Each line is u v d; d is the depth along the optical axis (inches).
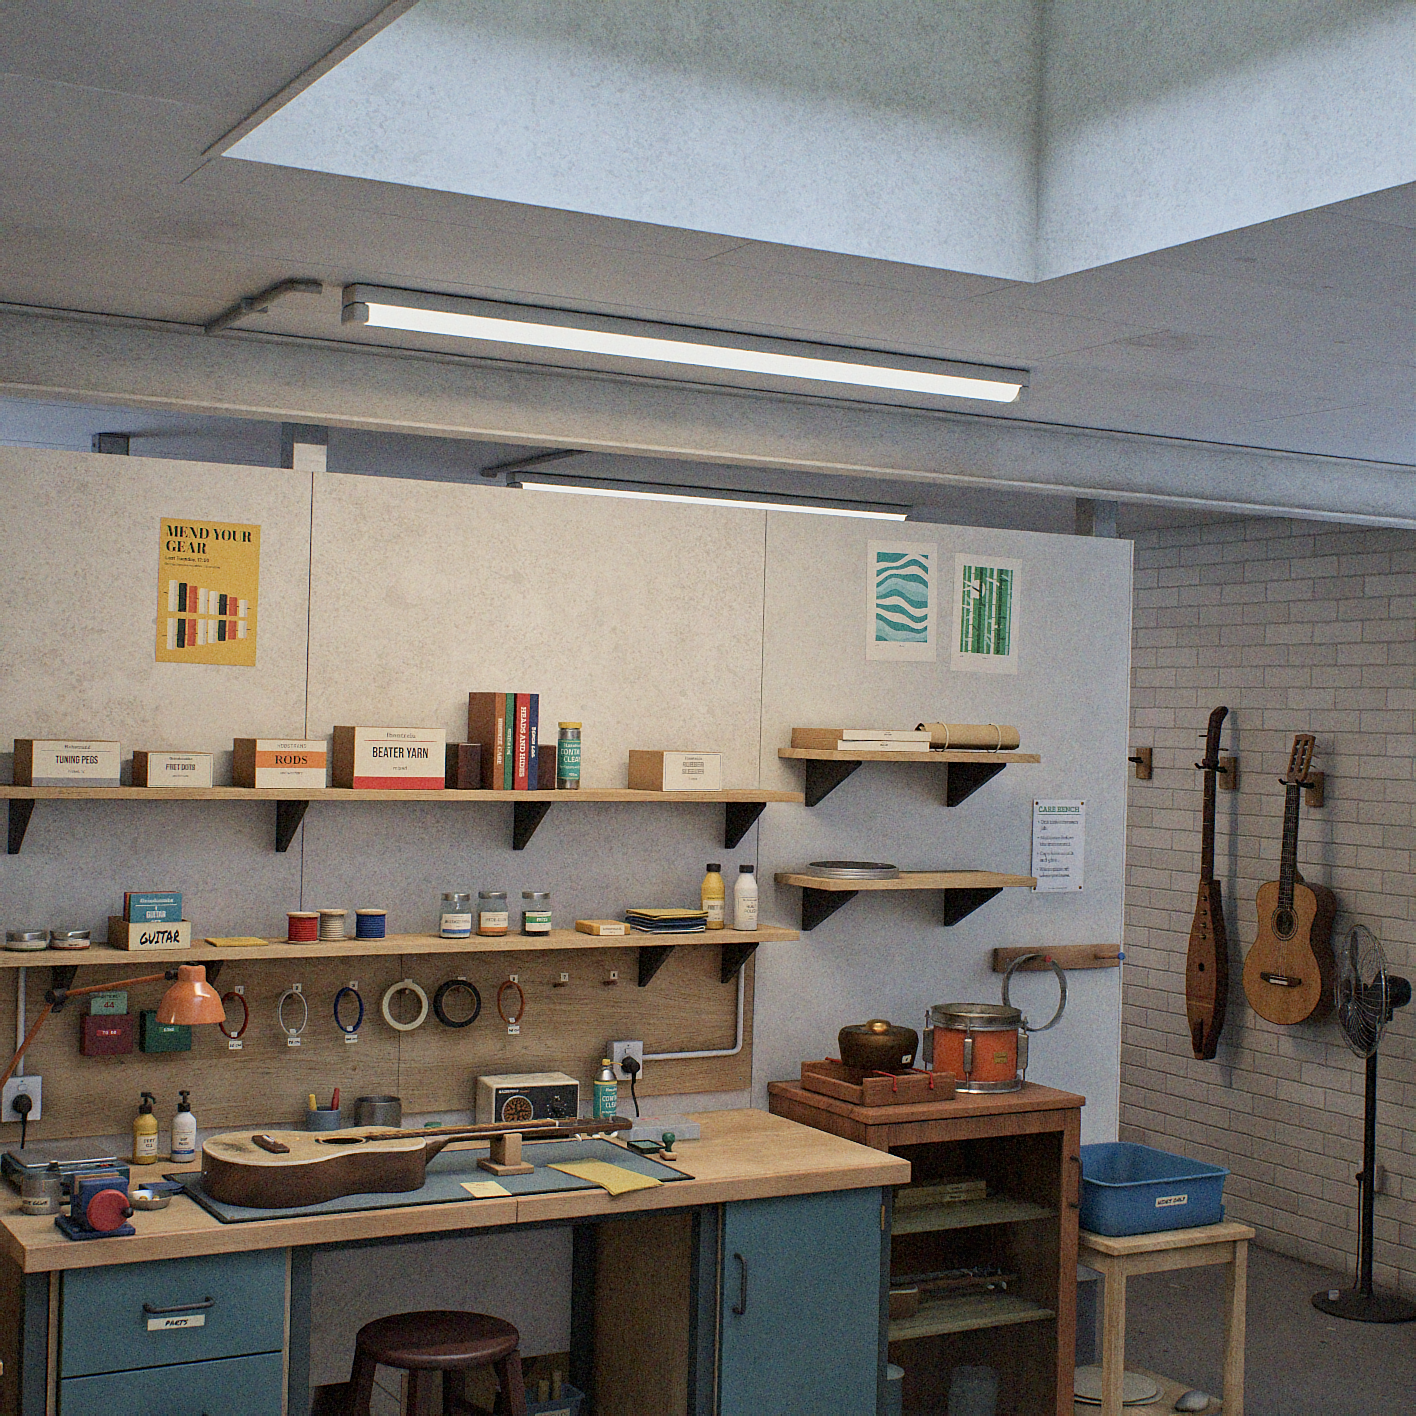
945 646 208.02
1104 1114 218.53
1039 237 139.64
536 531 186.21
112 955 161.00
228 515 172.65
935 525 207.27
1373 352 162.96
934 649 207.33
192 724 171.37
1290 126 119.79
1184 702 304.20
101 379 162.70
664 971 192.07
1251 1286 267.15
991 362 171.80
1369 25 114.78
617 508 190.11
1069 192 137.01
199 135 109.70
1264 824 289.59
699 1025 193.92
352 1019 177.50
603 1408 185.33
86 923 167.38
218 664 172.33
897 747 193.71
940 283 141.81
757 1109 196.69
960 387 172.04
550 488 259.85
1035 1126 192.31
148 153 113.55
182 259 140.39
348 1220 151.09
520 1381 157.34
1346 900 276.22
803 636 199.92
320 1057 176.16
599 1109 185.86
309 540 176.04
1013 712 212.21
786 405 193.03
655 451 185.08
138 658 169.17
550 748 180.82
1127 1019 313.31
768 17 129.67
